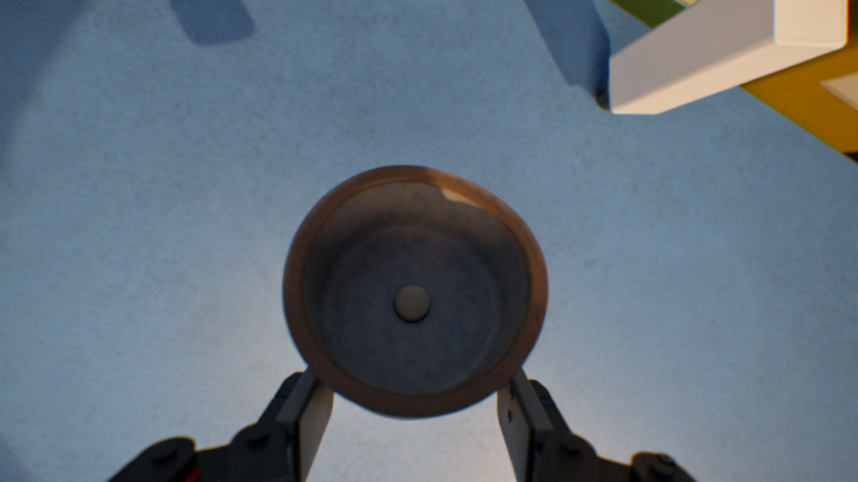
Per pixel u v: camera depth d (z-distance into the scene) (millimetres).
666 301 573
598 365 554
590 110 538
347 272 140
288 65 457
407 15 483
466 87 501
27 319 413
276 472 80
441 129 496
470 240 143
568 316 542
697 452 593
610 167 547
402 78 484
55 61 410
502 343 117
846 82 839
